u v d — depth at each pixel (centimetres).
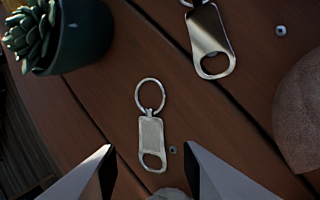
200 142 18.8
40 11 14.7
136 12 19.3
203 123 18.4
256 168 16.9
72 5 15.4
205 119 18.2
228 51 15.8
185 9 17.0
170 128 20.0
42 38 15.1
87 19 16.8
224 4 15.5
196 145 10.9
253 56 15.4
